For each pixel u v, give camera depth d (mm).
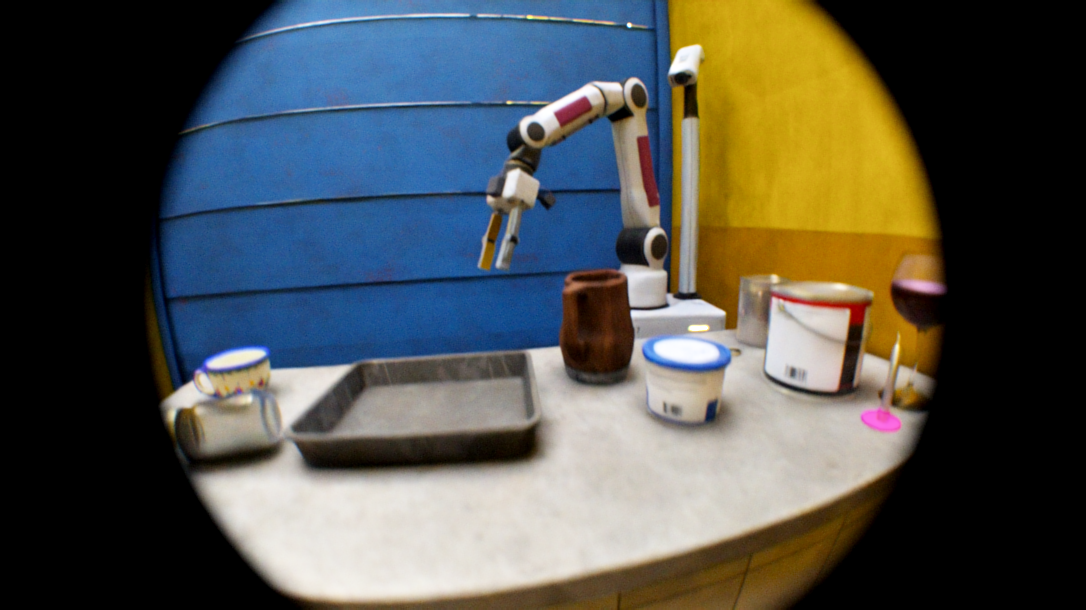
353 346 1306
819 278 750
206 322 1184
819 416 435
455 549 273
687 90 971
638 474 360
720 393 441
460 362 589
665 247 962
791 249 825
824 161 703
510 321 1396
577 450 406
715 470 356
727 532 275
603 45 1230
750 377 571
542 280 1387
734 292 1052
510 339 1410
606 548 271
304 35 1044
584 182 1325
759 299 687
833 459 347
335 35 1066
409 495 337
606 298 542
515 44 1179
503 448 387
